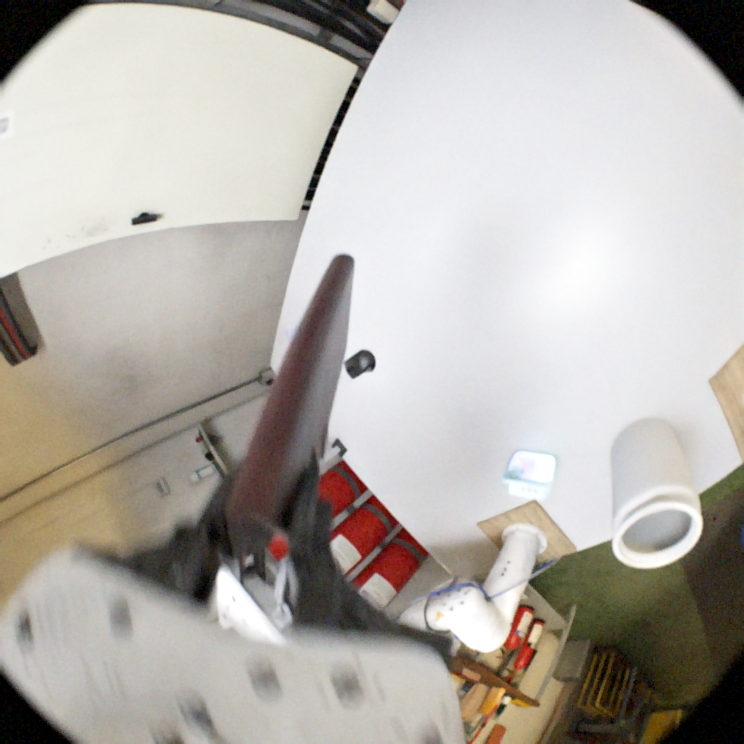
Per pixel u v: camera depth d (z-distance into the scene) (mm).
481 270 434
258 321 1375
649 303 250
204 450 1472
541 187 302
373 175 491
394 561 1313
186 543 59
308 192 708
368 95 396
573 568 1174
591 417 374
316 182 693
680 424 245
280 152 493
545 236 335
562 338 376
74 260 449
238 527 80
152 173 328
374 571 1262
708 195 104
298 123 449
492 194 362
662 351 253
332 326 128
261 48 233
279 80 323
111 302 659
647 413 293
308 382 101
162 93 206
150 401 1143
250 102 337
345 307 164
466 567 735
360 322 680
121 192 305
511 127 279
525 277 385
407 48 281
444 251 466
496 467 550
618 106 140
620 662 789
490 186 357
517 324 425
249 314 1284
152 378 1061
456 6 161
